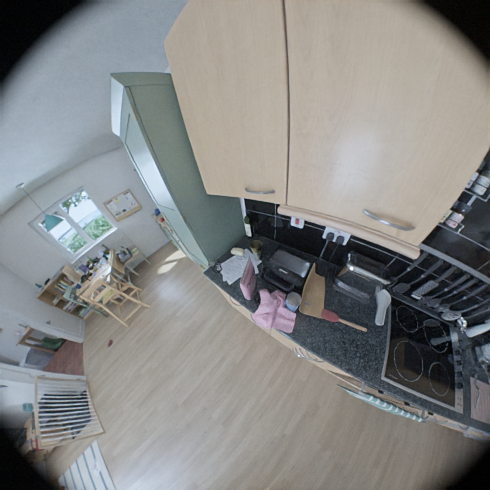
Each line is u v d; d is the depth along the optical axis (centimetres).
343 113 14.2
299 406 72.7
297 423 62.5
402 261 42.7
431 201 12.5
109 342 118.8
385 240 23.6
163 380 93.4
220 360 110.4
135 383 86.4
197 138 39.0
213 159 42.9
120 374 90.3
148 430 53.4
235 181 44.8
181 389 88.5
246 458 44.3
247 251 95.8
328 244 69.3
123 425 49.7
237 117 26.0
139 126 27.1
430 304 34.5
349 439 42.0
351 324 48.1
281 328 53.3
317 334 49.5
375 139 13.9
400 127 9.8
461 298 23.2
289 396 80.4
